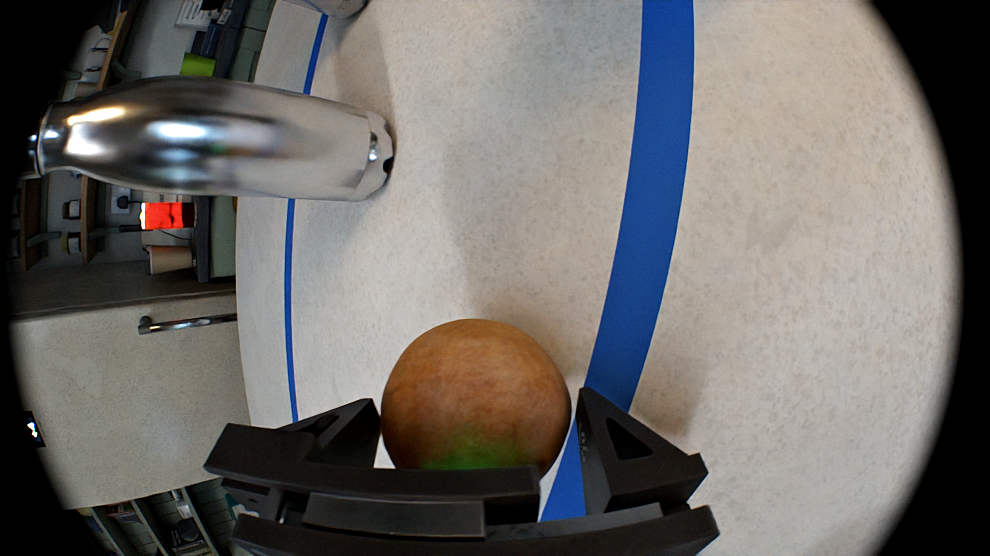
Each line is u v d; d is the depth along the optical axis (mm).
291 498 69
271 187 173
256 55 700
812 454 89
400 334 238
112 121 85
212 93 123
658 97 122
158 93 101
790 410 97
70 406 391
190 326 647
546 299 165
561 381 123
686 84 113
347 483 65
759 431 105
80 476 376
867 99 63
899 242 64
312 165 179
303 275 339
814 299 91
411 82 213
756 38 90
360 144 198
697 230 120
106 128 84
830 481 81
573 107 146
